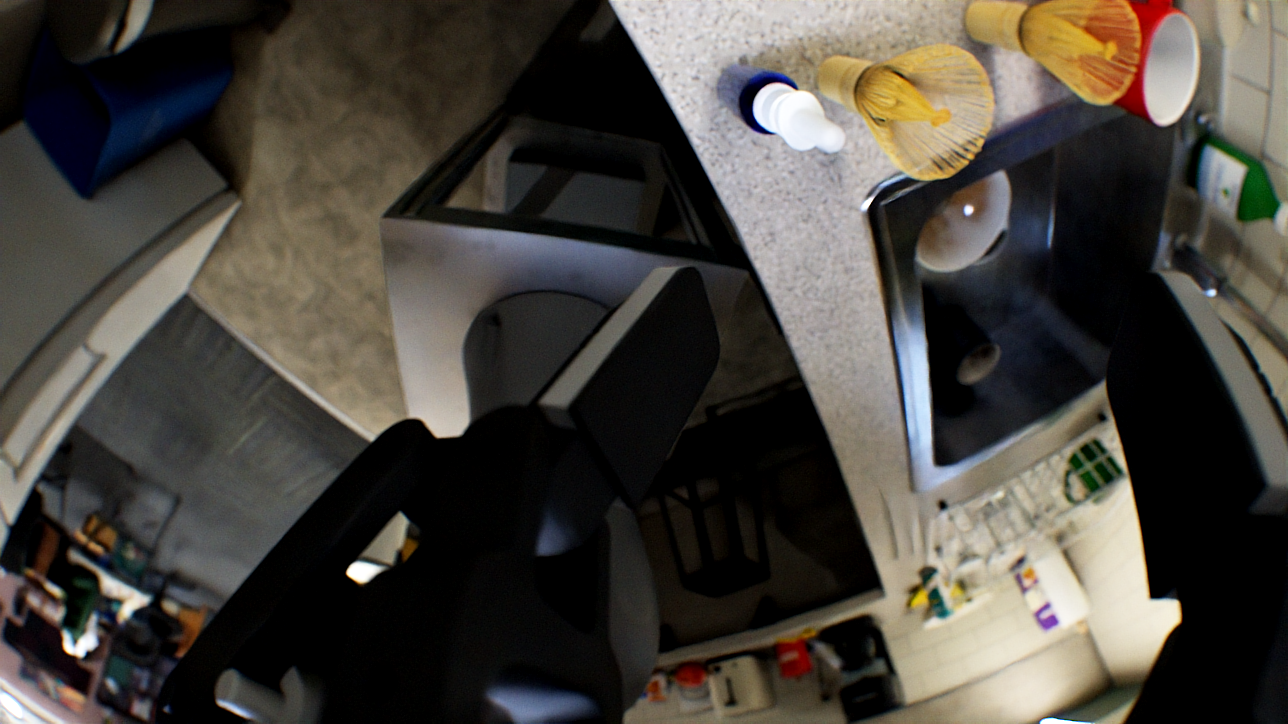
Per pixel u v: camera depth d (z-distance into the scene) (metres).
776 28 0.217
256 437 1.675
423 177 0.536
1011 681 0.968
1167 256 0.340
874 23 0.214
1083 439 0.572
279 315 1.280
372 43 0.820
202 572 2.853
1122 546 0.699
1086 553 0.885
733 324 1.528
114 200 0.580
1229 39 0.119
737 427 1.909
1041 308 0.619
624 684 0.270
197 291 1.152
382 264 1.225
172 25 0.428
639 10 0.206
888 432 0.496
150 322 0.910
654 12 0.208
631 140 0.959
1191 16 0.137
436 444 0.059
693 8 0.208
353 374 1.494
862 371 0.418
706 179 1.175
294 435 1.687
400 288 0.494
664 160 0.927
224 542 2.403
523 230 0.476
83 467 1.741
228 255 1.098
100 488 1.915
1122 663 0.711
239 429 1.629
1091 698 0.777
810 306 0.358
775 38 0.221
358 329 1.367
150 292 0.740
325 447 1.757
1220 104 0.211
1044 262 0.566
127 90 0.447
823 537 1.654
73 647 1.847
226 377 1.422
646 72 0.971
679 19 0.211
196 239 0.825
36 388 0.360
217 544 2.431
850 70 0.202
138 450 1.667
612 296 0.538
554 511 0.053
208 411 1.533
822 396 0.436
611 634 0.273
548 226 0.501
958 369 0.564
